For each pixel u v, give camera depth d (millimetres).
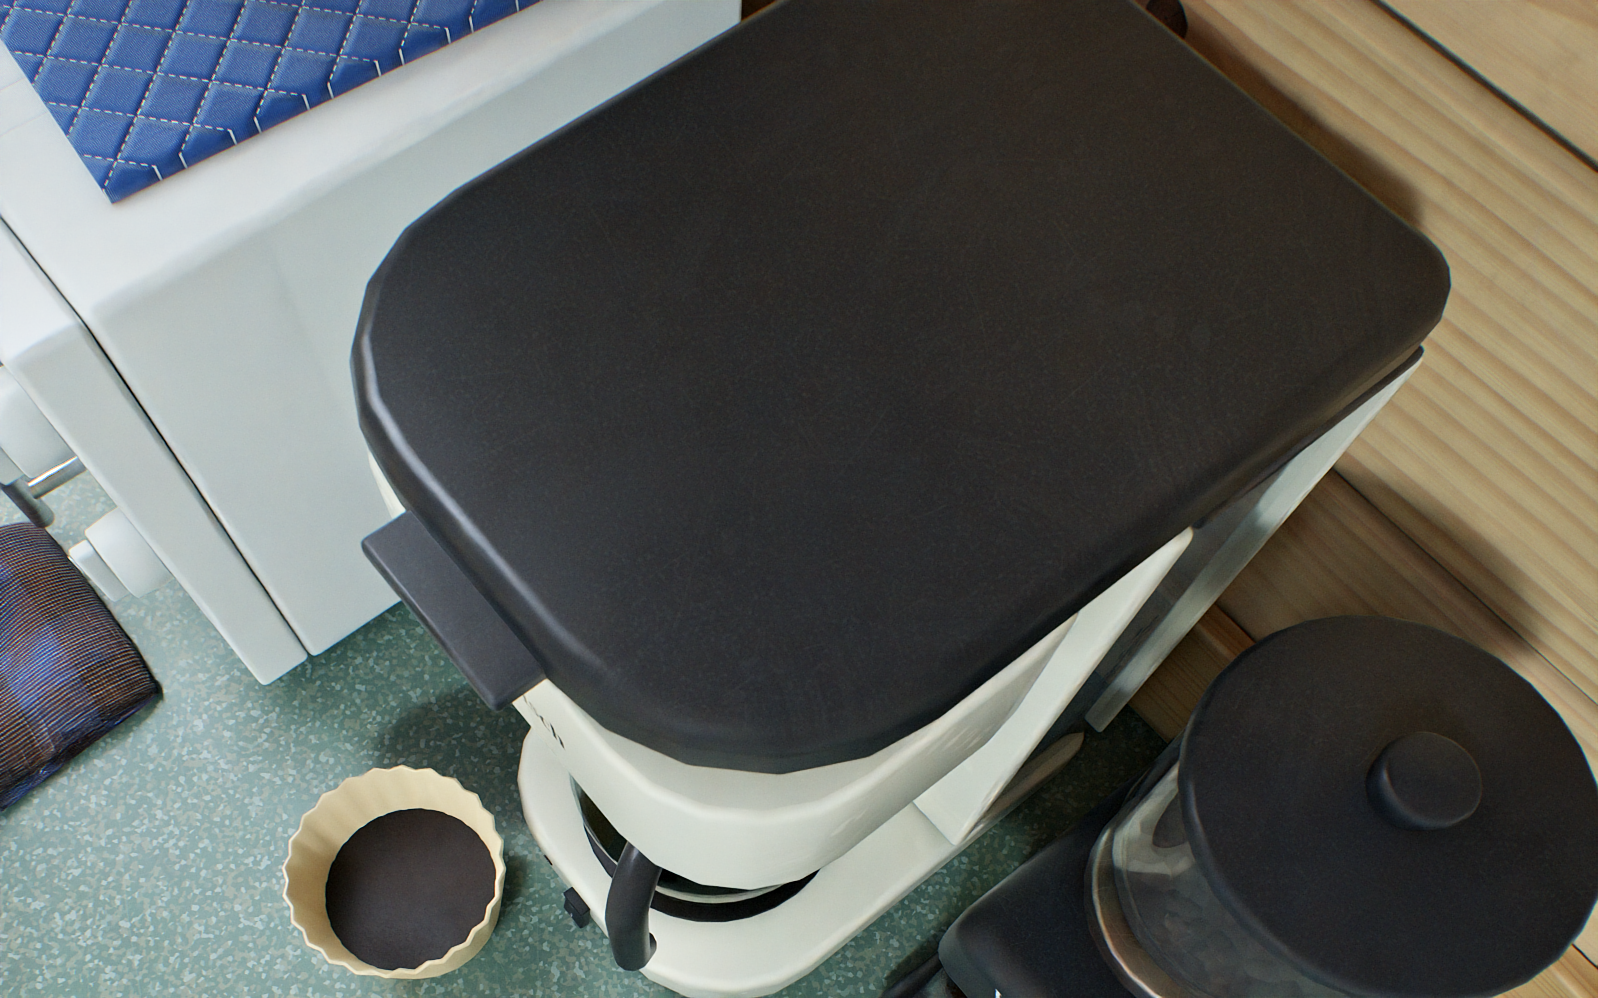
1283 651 326
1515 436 385
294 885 534
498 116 425
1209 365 284
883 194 300
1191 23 387
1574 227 333
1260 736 317
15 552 623
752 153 304
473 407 279
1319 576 489
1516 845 308
